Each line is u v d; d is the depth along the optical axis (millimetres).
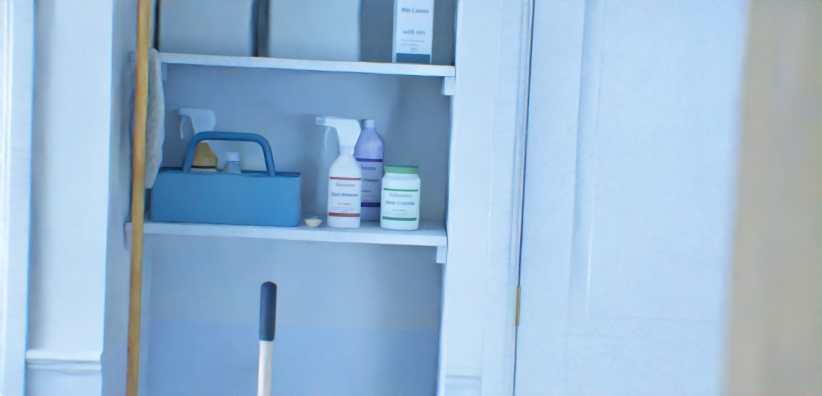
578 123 2823
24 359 2831
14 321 2825
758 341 658
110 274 2884
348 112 3335
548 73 2807
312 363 3378
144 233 3120
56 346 2846
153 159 2920
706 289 2841
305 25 3060
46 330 2844
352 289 3365
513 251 2815
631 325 2852
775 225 634
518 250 2828
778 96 641
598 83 2817
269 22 3057
